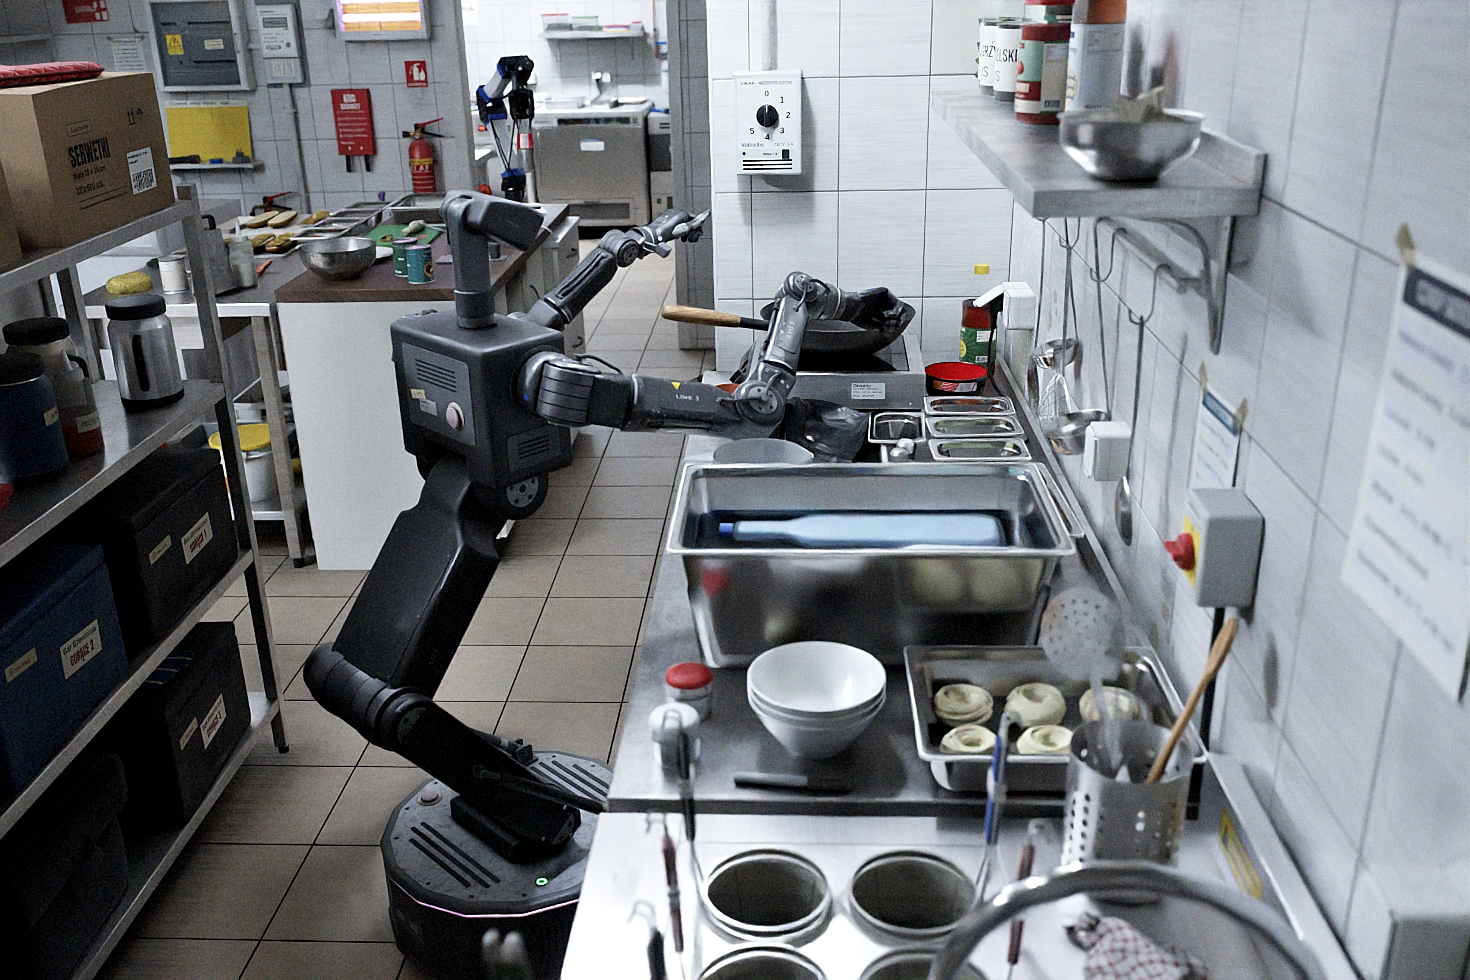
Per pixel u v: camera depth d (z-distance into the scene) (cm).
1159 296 179.7
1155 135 138.8
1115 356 205.0
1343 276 119.0
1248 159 140.4
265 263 443.5
